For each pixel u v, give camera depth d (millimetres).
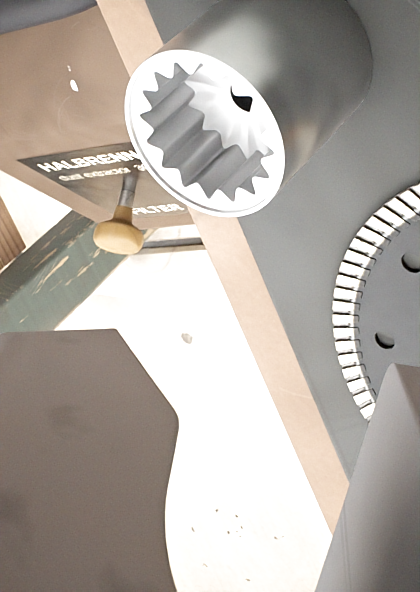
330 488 411
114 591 106
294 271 359
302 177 338
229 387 1811
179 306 1768
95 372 143
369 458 166
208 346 1784
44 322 1038
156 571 109
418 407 149
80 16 733
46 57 766
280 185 283
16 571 106
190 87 307
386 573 148
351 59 297
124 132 781
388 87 308
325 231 345
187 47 276
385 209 327
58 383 139
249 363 1759
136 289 1796
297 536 1925
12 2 678
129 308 1827
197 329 1776
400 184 323
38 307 1034
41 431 128
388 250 335
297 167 288
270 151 283
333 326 363
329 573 178
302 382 390
